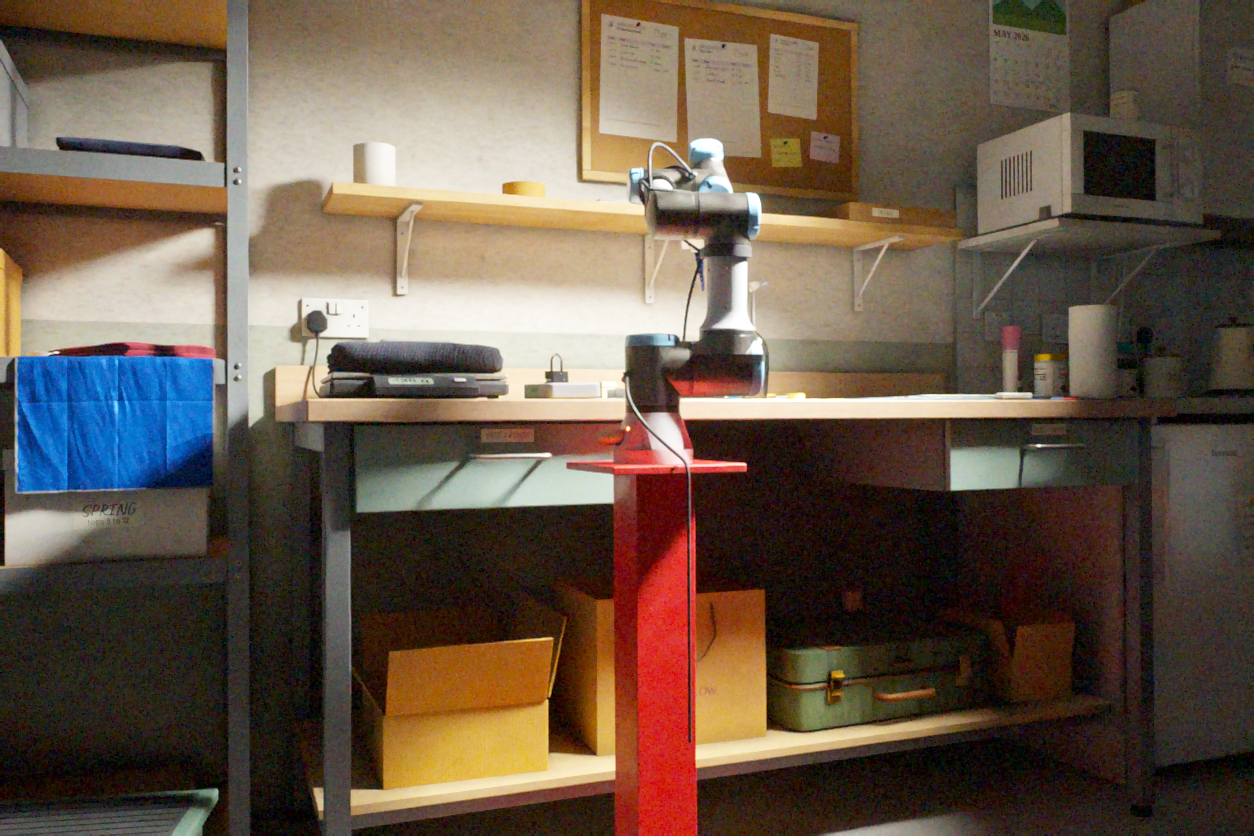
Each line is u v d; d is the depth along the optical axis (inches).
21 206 86.54
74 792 83.13
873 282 117.24
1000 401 84.24
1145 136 110.83
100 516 74.73
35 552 73.31
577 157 104.73
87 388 73.74
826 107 114.76
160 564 75.55
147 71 90.59
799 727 86.95
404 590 98.09
